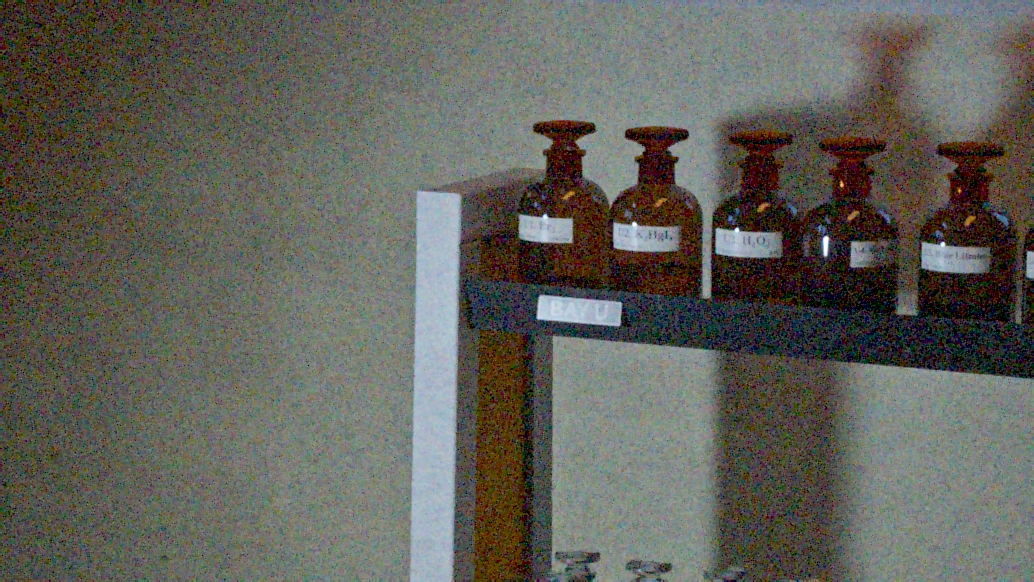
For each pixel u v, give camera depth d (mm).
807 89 2650
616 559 2803
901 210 2627
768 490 2723
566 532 2822
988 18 2567
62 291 3041
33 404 3078
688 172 2713
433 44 2811
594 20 2733
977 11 2571
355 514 2924
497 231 2375
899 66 2609
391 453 2895
